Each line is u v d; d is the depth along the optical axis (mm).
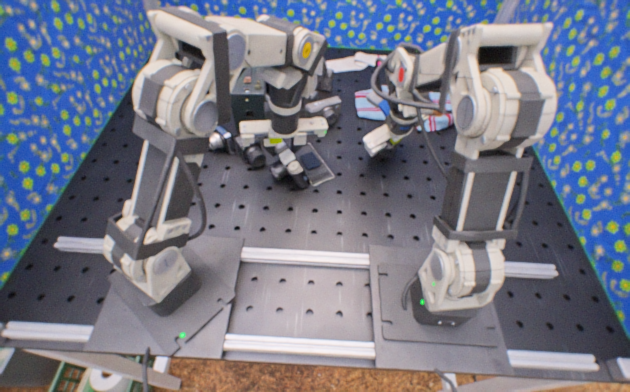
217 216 636
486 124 311
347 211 652
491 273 380
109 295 511
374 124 811
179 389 1239
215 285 517
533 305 549
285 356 491
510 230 377
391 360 467
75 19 668
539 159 754
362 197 674
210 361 1299
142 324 478
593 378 485
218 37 307
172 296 463
